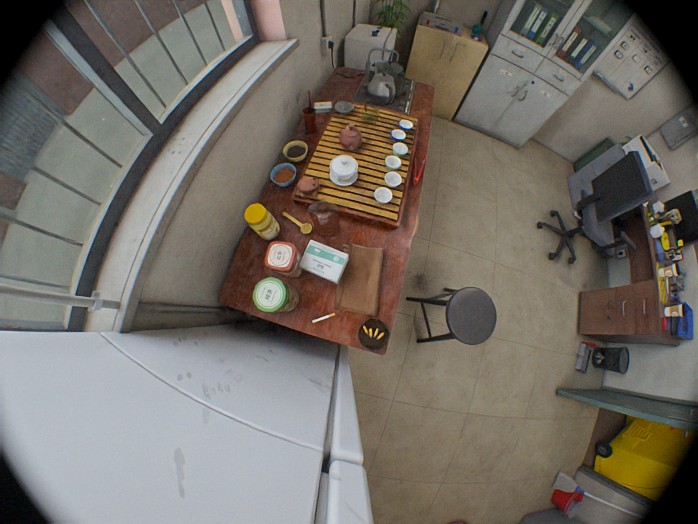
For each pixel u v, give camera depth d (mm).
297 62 639
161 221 347
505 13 666
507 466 1005
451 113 1587
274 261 524
